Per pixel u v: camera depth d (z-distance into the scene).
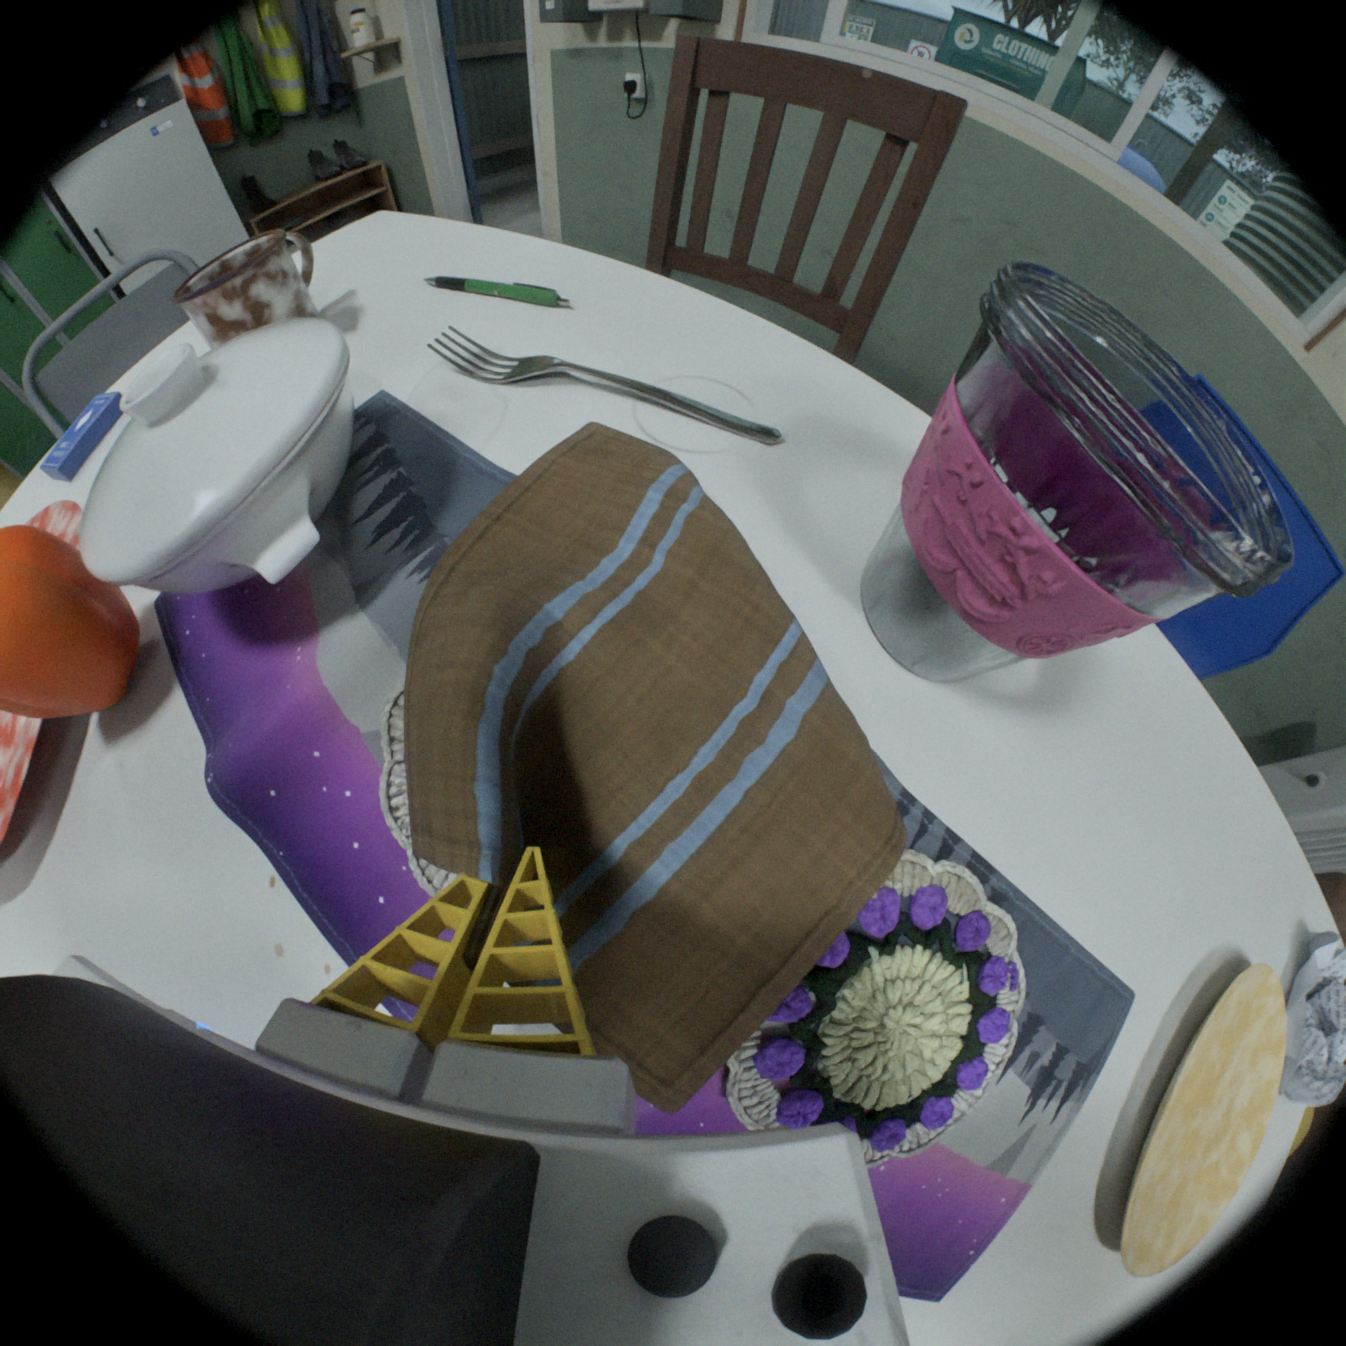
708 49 0.276
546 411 0.195
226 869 0.115
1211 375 0.460
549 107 0.821
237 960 0.104
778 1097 0.106
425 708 0.112
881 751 0.153
